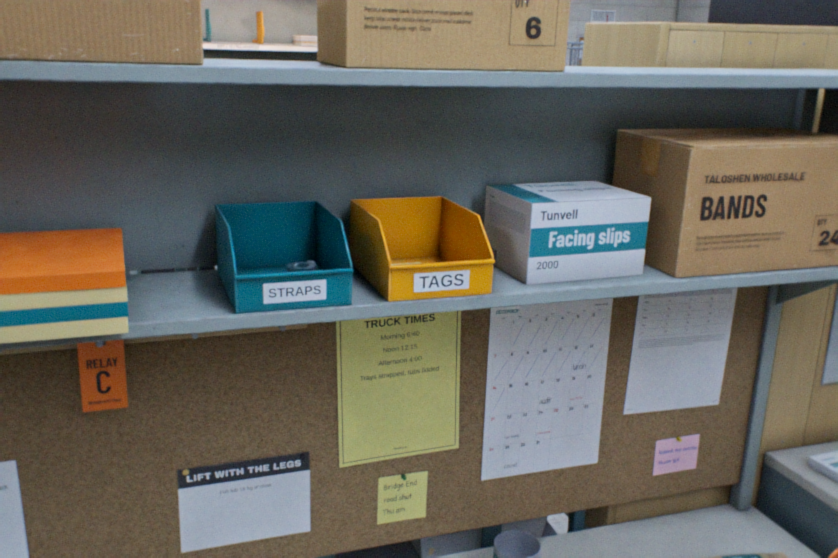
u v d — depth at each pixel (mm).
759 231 1281
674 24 1414
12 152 1114
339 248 1120
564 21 1080
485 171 1349
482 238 1162
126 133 1154
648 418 1599
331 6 1065
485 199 1363
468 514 1521
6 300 913
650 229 1307
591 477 1593
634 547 1599
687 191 1219
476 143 1330
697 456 1668
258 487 1363
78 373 1217
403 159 1297
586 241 1215
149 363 1247
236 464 1339
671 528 1666
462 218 1226
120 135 1152
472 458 1490
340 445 1390
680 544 1615
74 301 937
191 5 931
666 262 1276
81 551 1294
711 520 1699
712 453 1679
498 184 1363
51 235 1091
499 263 1276
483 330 1424
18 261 968
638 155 1326
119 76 916
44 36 890
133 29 918
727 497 1766
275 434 1348
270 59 4151
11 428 1207
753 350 1639
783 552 1603
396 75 1017
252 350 1295
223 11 4018
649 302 1523
